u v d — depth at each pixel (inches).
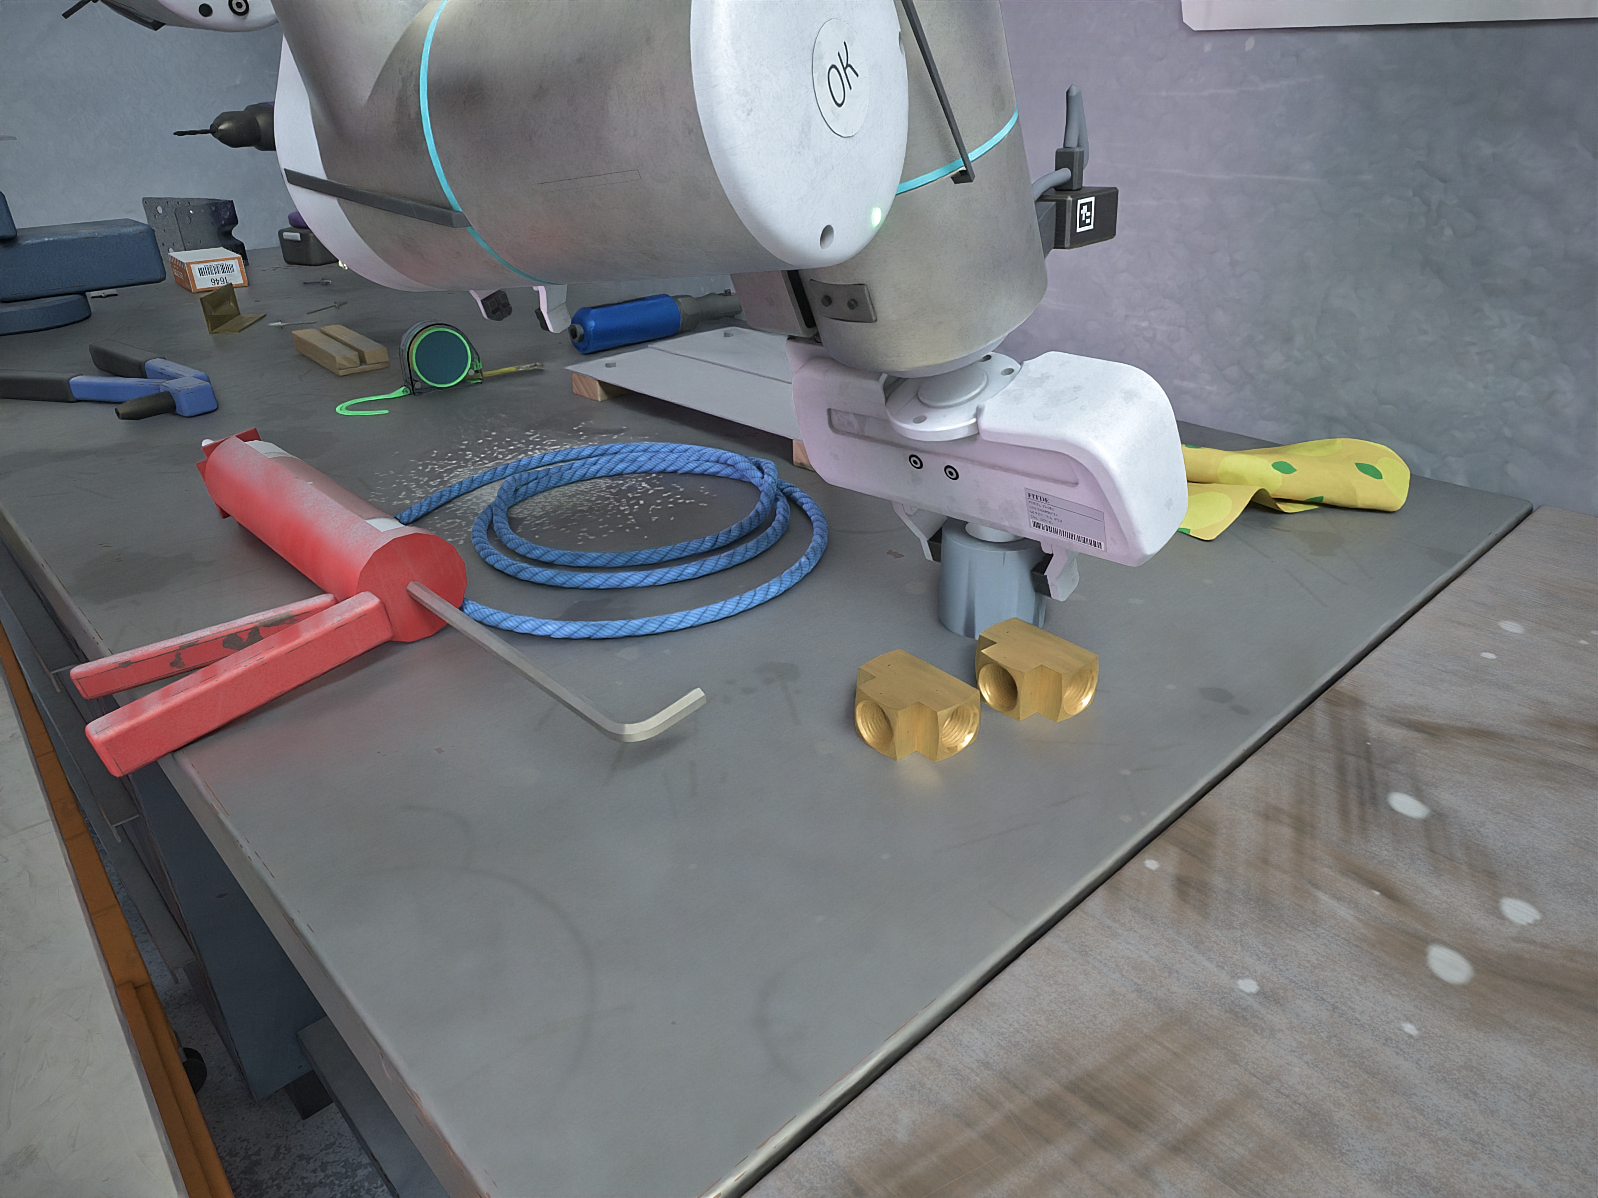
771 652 20.75
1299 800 16.38
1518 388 26.57
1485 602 22.07
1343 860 15.15
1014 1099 11.79
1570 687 19.11
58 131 62.74
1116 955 13.64
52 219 63.90
